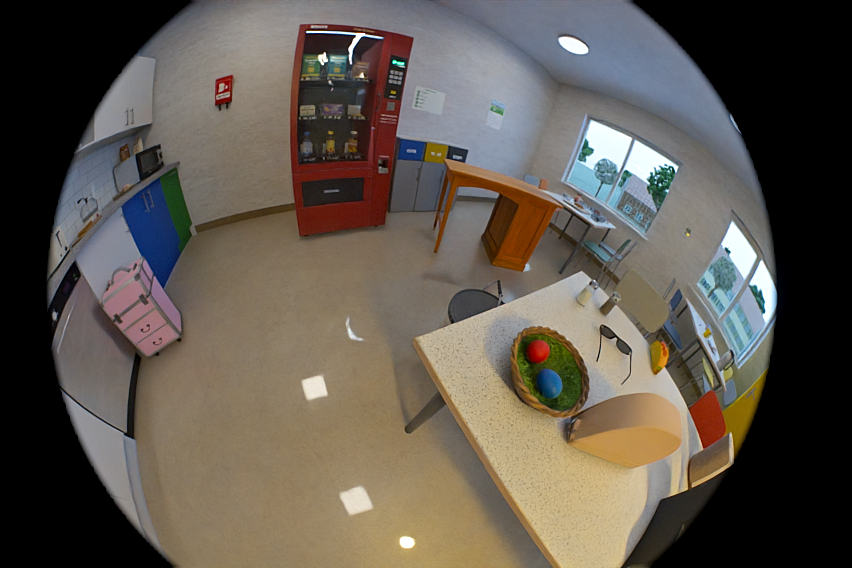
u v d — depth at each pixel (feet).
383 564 1.183
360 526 1.612
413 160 7.276
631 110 3.913
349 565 1.085
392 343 3.884
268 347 3.282
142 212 2.111
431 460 2.487
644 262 6.268
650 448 0.421
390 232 6.800
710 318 2.848
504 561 1.160
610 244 7.859
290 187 6.447
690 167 2.453
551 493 0.590
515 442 0.811
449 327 1.290
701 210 2.665
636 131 4.318
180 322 2.773
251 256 4.914
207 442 1.749
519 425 0.879
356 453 2.409
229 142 4.134
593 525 0.365
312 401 2.828
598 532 0.311
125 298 1.325
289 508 1.554
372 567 1.119
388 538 1.529
